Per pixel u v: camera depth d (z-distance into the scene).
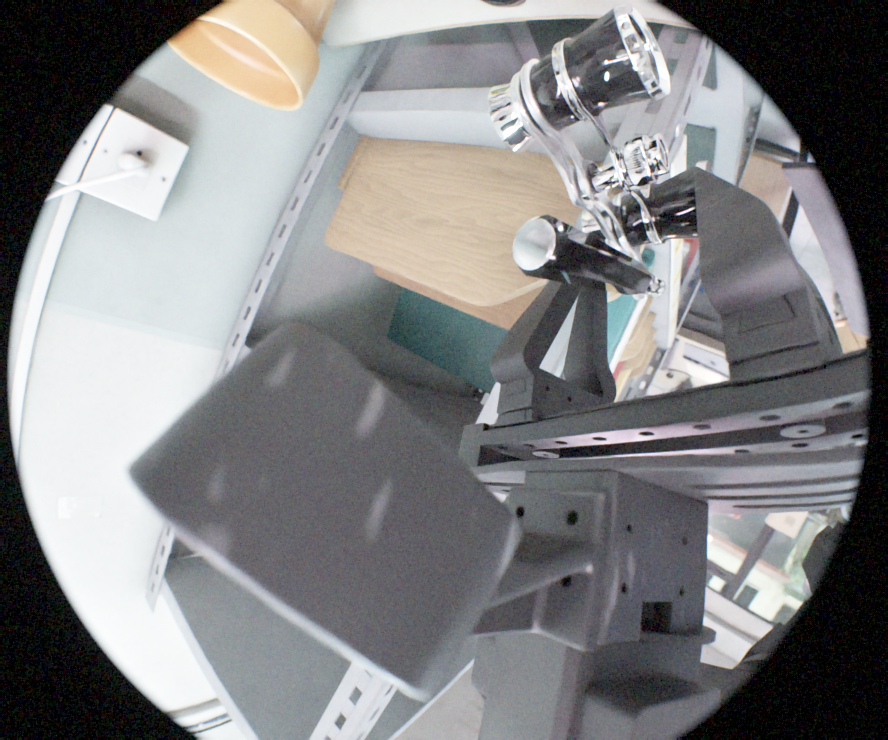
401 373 0.814
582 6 0.227
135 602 0.529
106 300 0.365
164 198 0.346
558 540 0.074
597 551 0.069
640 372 0.809
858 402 0.056
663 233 0.150
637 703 0.057
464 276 0.371
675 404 0.087
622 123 0.255
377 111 0.410
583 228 0.170
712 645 4.146
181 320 0.438
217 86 0.354
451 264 0.381
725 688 0.108
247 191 0.433
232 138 0.393
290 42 0.247
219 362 0.499
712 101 0.524
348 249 0.468
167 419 0.473
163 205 0.350
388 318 0.713
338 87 0.454
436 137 0.412
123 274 0.368
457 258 0.378
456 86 0.592
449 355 0.586
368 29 0.352
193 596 0.501
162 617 0.582
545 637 0.074
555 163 0.136
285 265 0.499
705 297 0.918
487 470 0.118
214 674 0.409
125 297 0.379
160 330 0.423
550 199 0.335
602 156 0.308
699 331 0.895
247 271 0.477
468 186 0.386
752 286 0.073
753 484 0.071
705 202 0.101
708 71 0.467
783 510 0.088
